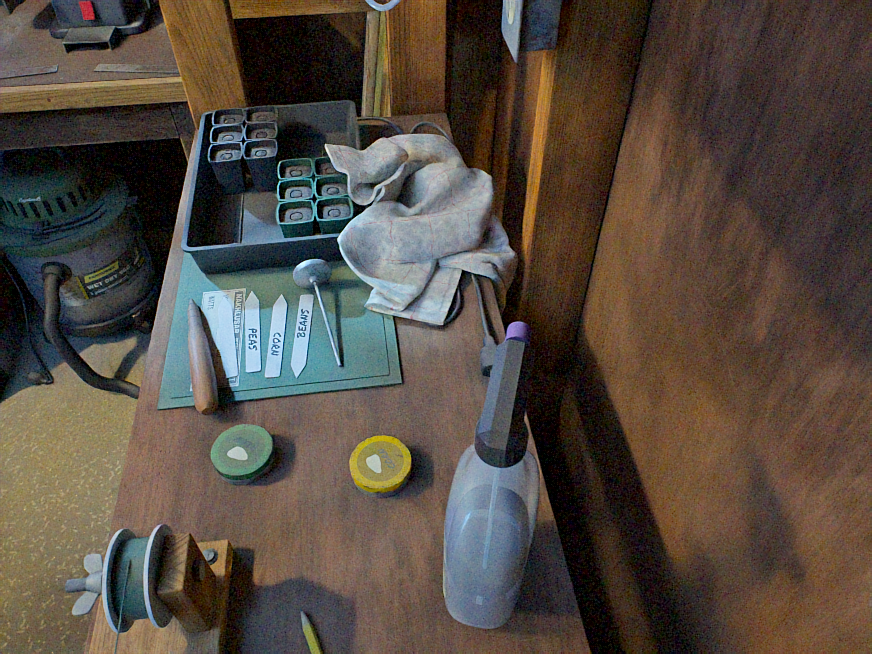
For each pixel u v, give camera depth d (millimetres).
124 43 1228
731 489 563
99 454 1614
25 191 1548
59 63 1176
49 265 1626
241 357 740
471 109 1353
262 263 827
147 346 1848
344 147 897
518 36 613
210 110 1046
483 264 820
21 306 1954
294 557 589
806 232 436
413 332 770
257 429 657
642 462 755
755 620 544
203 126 970
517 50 622
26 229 1577
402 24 987
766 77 462
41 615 1359
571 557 1103
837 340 416
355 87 1942
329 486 636
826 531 444
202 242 856
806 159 429
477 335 766
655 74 632
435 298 799
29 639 1327
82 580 489
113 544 478
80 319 1774
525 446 420
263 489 634
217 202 927
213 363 734
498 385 396
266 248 807
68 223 1598
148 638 525
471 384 719
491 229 858
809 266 436
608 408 852
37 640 1326
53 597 1384
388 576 578
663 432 690
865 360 393
